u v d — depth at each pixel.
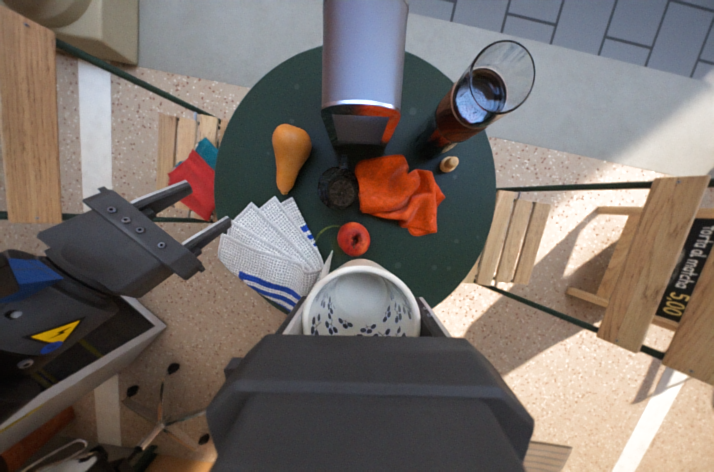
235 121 0.362
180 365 1.276
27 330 0.132
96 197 0.180
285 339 0.081
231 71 0.989
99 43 0.848
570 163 1.061
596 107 1.013
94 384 1.024
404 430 0.052
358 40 0.207
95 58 0.432
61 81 0.996
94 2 0.803
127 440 1.382
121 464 0.950
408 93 0.354
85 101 1.012
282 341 0.080
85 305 0.153
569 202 1.096
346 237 0.341
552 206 1.100
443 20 0.950
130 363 1.275
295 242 0.389
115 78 0.994
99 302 0.171
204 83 0.998
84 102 1.012
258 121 0.362
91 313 0.159
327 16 0.213
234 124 0.363
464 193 0.384
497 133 1.036
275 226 0.378
